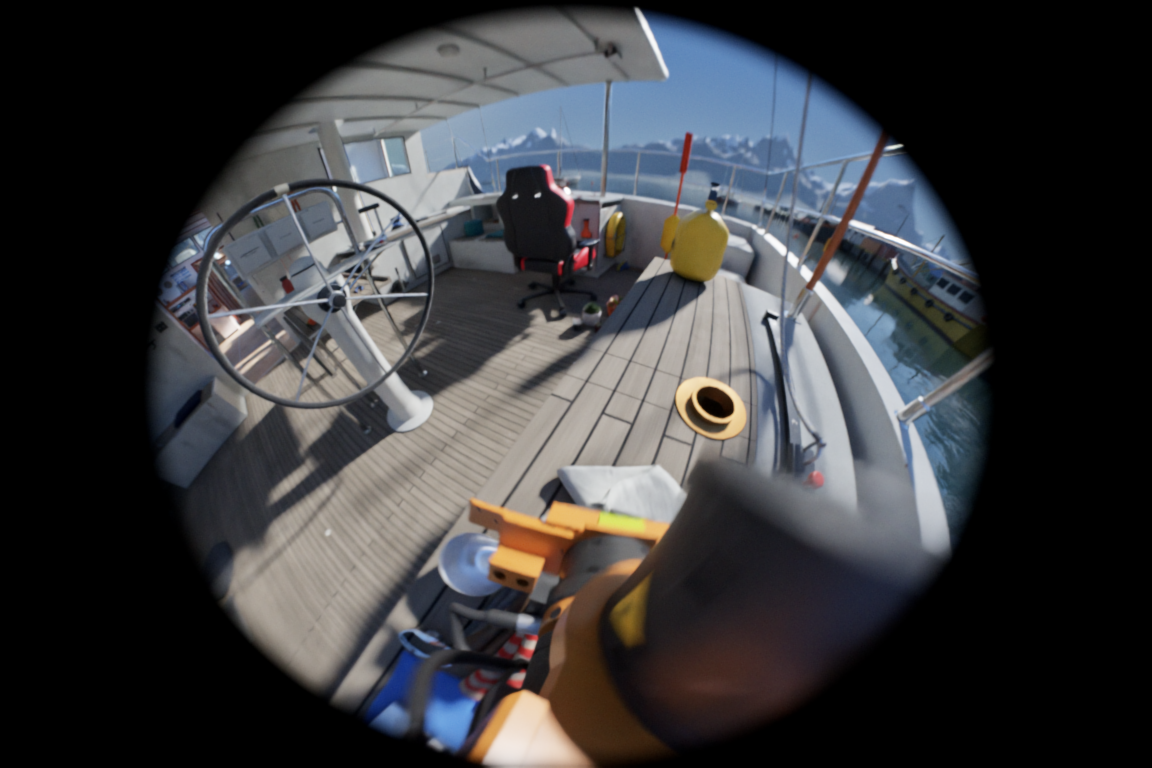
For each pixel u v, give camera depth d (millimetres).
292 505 879
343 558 758
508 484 324
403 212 661
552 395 428
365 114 870
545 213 1297
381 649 140
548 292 2141
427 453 1222
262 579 520
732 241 1599
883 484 230
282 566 618
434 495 1067
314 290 605
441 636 169
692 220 562
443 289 2502
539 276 2598
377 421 1344
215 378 1053
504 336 1870
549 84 1051
